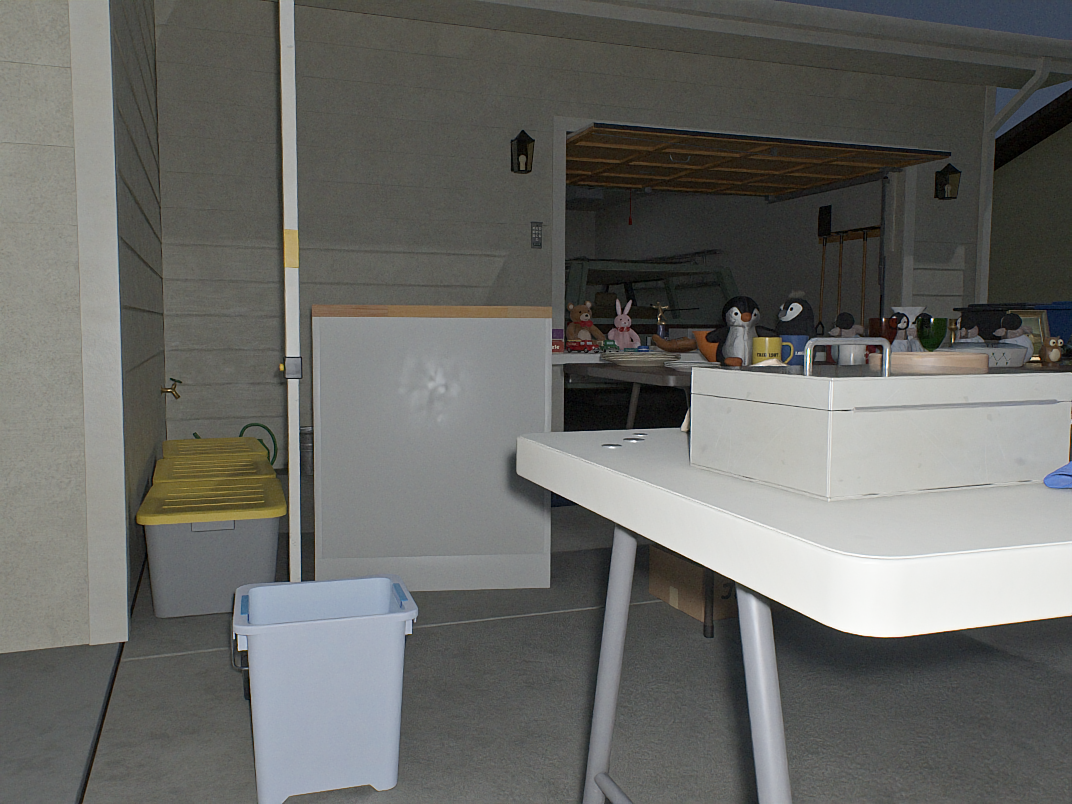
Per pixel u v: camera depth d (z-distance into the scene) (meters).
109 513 2.456
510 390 2.948
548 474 0.944
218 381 5.321
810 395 0.675
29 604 2.420
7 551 2.399
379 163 5.548
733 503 0.651
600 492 0.818
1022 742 1.926
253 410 5.399
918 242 6.958
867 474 0.673
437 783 1.728
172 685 2.192
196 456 3.800
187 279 5.232
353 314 2.875
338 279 5.511
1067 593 0.543
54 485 2.423
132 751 1.858
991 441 0.721
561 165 5.920
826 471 0.661
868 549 0.520
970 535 0.558
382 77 5.515
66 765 1.802
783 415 0.703
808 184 7.787
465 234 5.760
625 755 1.843
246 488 3.060
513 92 5.797
